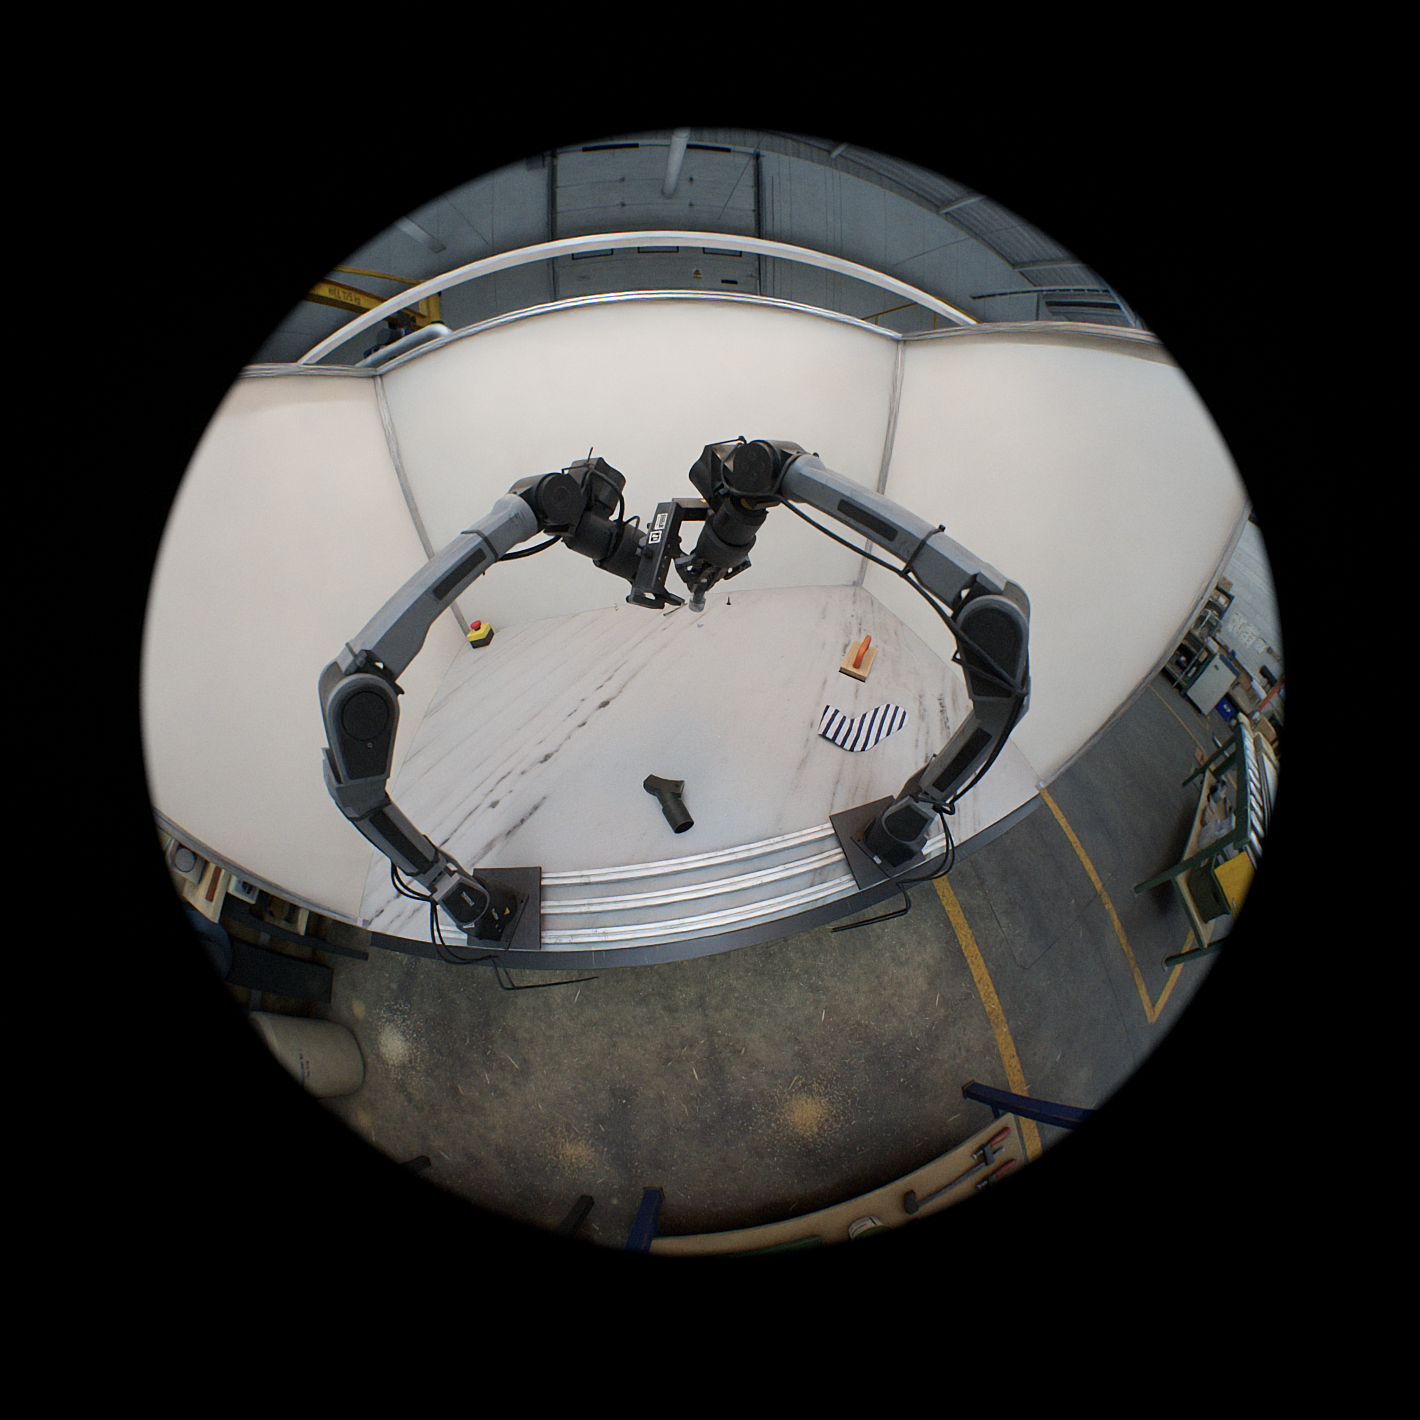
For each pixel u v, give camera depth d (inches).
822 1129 15.06
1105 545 11.50
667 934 15.15
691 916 16.18
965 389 17.41
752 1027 27.19
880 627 37.86
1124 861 29.72
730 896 17.06
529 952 13.79
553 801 21.52
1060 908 29.42
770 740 25.60
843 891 16.80
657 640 35.72
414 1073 13.39
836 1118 16.02
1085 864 33.16
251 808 6.29
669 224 62.45
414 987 24.01
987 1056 16.80
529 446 24.95
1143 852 28.68
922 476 28.21
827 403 27.04
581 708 28.33
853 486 9.38
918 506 30.58
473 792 21.52
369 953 24.99
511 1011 25.89
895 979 29.56
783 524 38.13
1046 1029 15.68
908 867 16.50
